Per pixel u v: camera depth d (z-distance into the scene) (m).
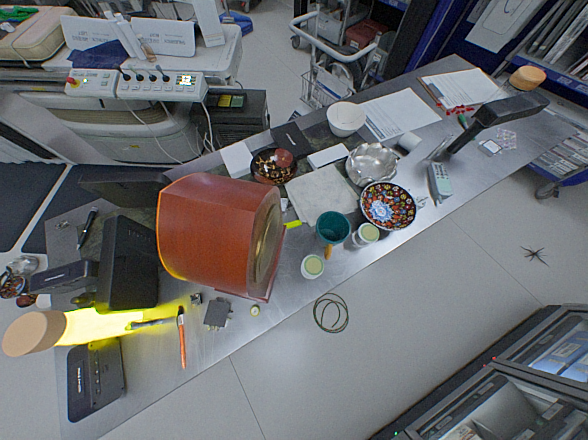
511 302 1.257
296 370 1.114
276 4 2.915
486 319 1.218
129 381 0.402
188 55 0.998
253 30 2.613
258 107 1.357
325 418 1.030
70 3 2.778
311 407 1.049
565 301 1.259
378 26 1.943
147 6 2.534
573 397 0.699
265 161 0.587
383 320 1.216
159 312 0.454
